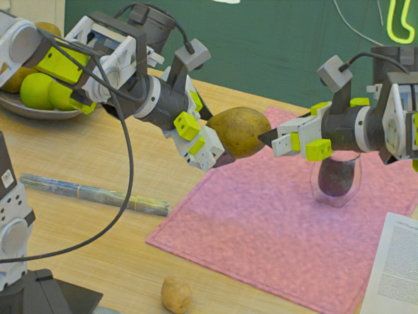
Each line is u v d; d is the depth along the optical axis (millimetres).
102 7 2808
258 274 1577
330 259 1622
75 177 1735
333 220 1702
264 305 1529
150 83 1430
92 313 1426
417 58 1368
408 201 1764
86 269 1555
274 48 2709
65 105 1775
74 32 1350
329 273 1595
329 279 1583
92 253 1585
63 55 1233
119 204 1680
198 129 1421
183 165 1792
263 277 1573
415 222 1721
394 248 1659
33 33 1165
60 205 1671
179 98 1450
